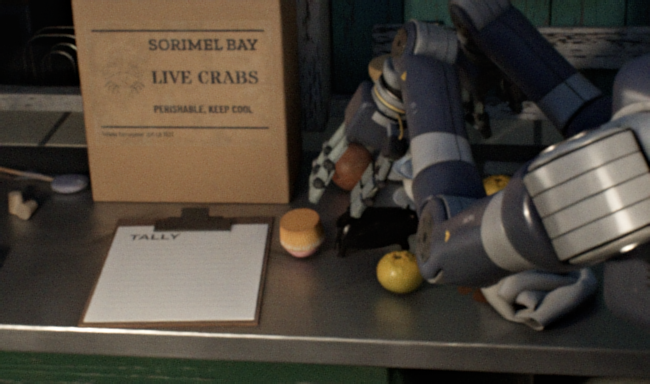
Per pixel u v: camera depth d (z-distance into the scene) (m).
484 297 1.882
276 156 2.140
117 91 2.125
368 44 2.453
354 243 1.984
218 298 1.896
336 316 1.851
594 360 1.762
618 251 1.226
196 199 2.183
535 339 1.780
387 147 1.776
